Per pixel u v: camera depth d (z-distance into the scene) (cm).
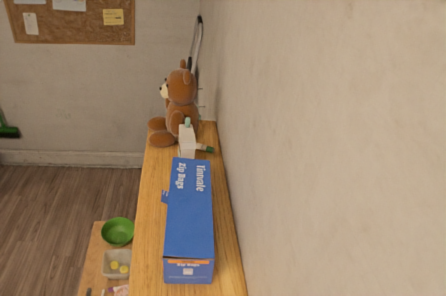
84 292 87.2
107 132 244.9
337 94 22.3
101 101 227.0
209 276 46.3
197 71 186.7
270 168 38.3
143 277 46.8
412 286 13.9
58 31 187.7
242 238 52.9
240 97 57.2
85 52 201.5
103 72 213.2
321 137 24.9
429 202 13.3
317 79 25.6
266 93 40.6
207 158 75.3
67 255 185.5
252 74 48.4
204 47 141.7
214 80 98.1
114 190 242.3
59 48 195.9
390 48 16.2
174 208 49.8
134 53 208.9
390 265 15.7
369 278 17.5
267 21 40.4
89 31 192.1
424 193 13.6
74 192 232.5
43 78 206.6
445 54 12.4
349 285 19.6
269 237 37.8
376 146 17.6
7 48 188.2
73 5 179.6
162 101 236.2
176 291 45.8
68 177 245.0
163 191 51.7
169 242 44.1
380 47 17.1
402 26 15.1
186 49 213.8
